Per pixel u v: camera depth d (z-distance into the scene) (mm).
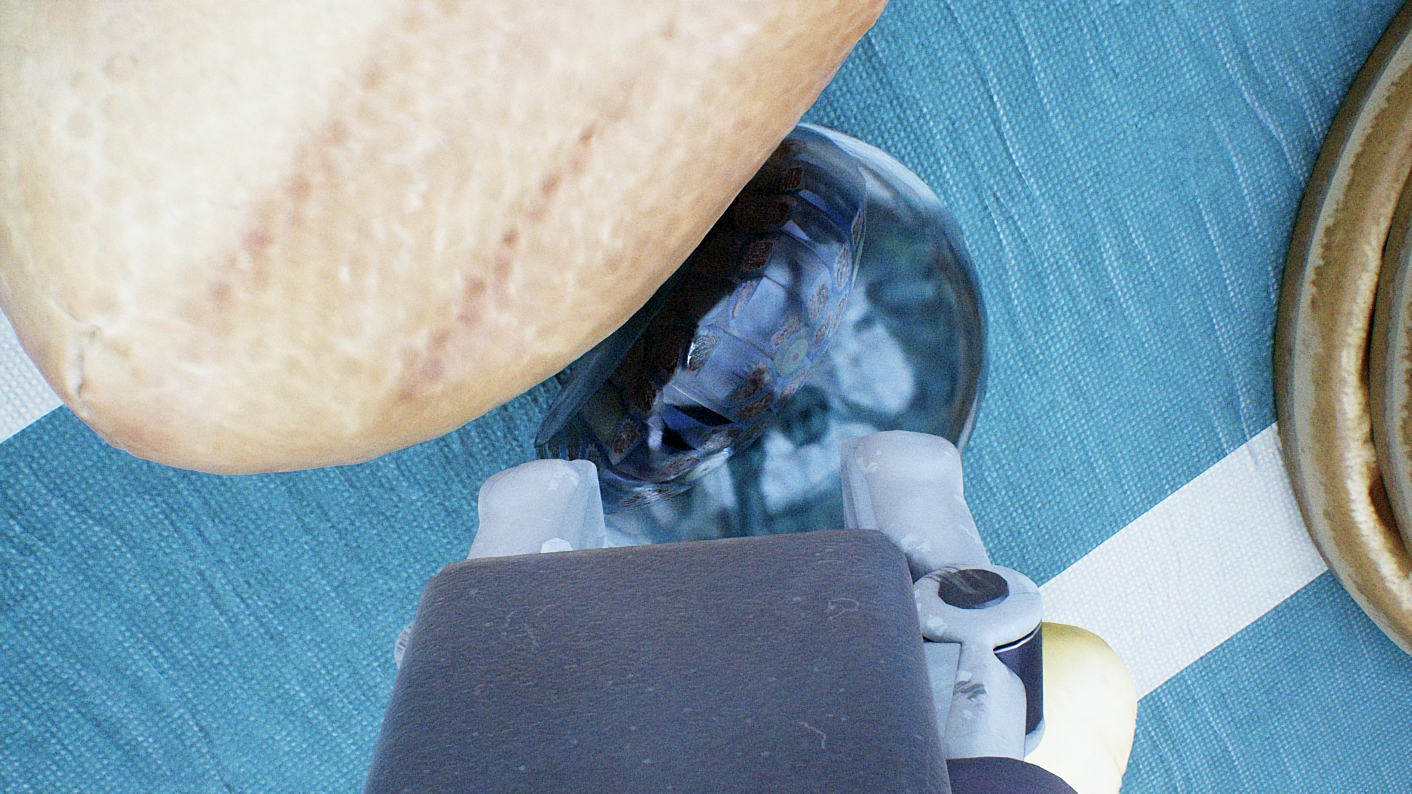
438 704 100
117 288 182
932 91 282
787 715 96
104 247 182
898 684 98
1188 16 292
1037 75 287
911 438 199
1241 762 347
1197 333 312
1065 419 309
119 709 272
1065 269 300
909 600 107
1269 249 312
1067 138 292
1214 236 307
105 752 273
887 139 282
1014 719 158
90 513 261
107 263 182
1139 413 314
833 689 97
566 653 103
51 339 188
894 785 89
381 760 97
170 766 277
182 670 273
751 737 94
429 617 109
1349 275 296
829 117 278
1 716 266
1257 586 335
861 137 281
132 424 190
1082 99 291
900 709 95
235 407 190
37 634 264
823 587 107
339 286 187
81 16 179
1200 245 307
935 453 195
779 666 100
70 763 272
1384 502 314
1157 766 341
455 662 104
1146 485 319
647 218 203
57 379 190
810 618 104
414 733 98
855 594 106
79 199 181
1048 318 302
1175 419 317
